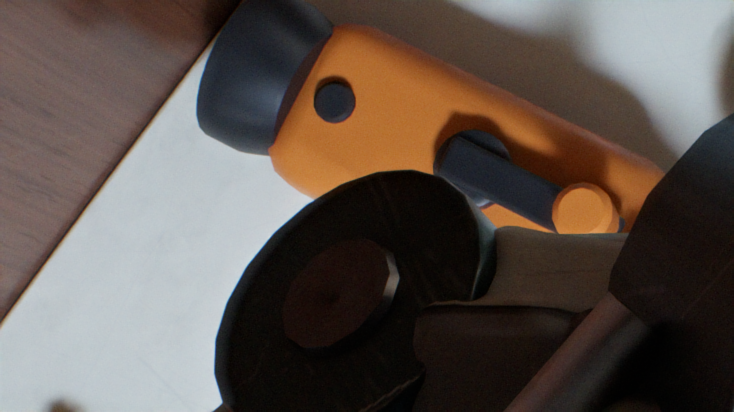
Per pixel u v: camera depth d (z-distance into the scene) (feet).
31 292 1.945
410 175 0.286
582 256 0.269
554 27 1.880
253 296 0.290
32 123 1.753
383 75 1.780
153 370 1.916
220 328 0.290
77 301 1.936
